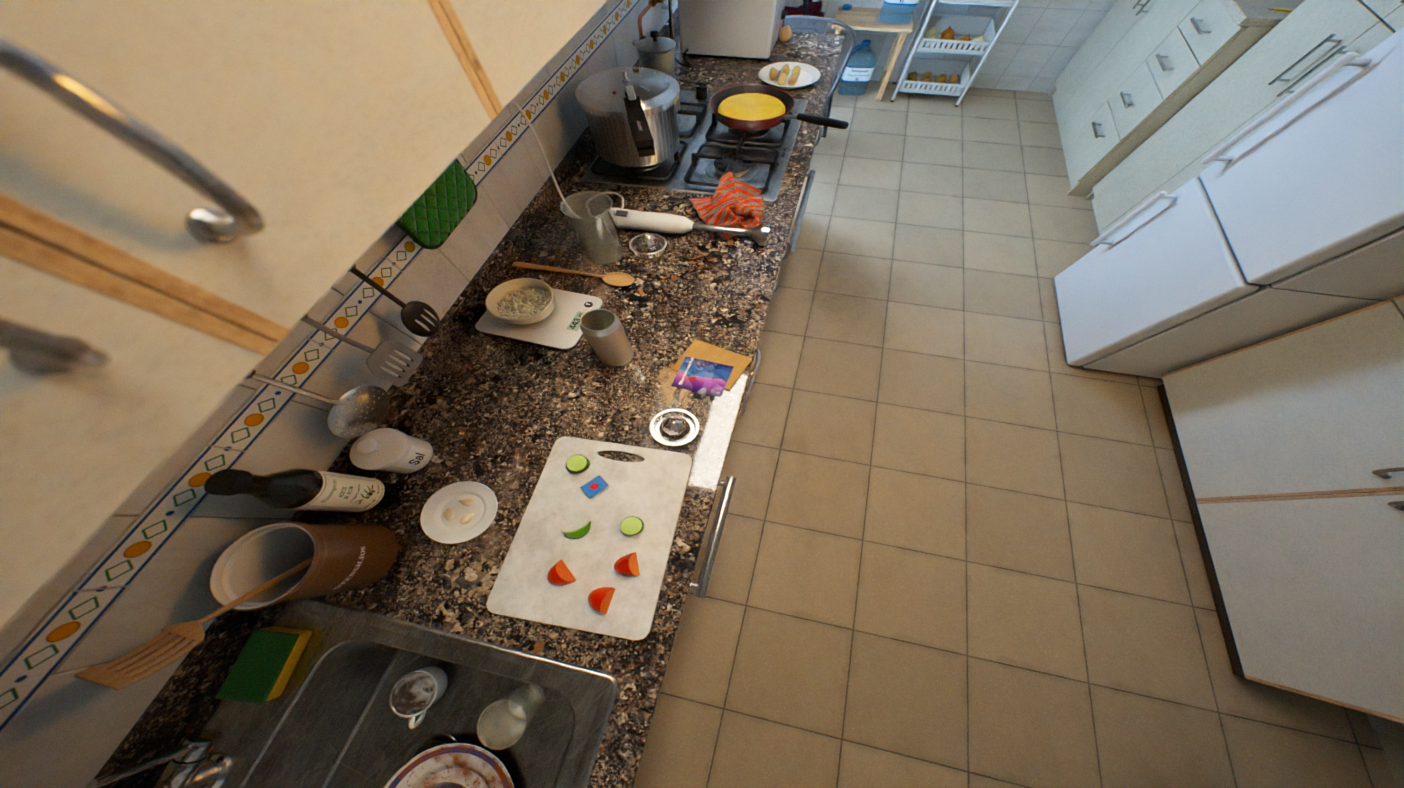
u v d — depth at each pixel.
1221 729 1.192
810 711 1.235
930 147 2.589
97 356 0.158
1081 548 1.436
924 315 1.947
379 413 0.676
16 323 0.137
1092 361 1.708
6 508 0.172
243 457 0.566
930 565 1.421
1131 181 1.998
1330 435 1.137
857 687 1.260
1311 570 1.102
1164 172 1.828
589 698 0.575
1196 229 1.354
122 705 0.512
